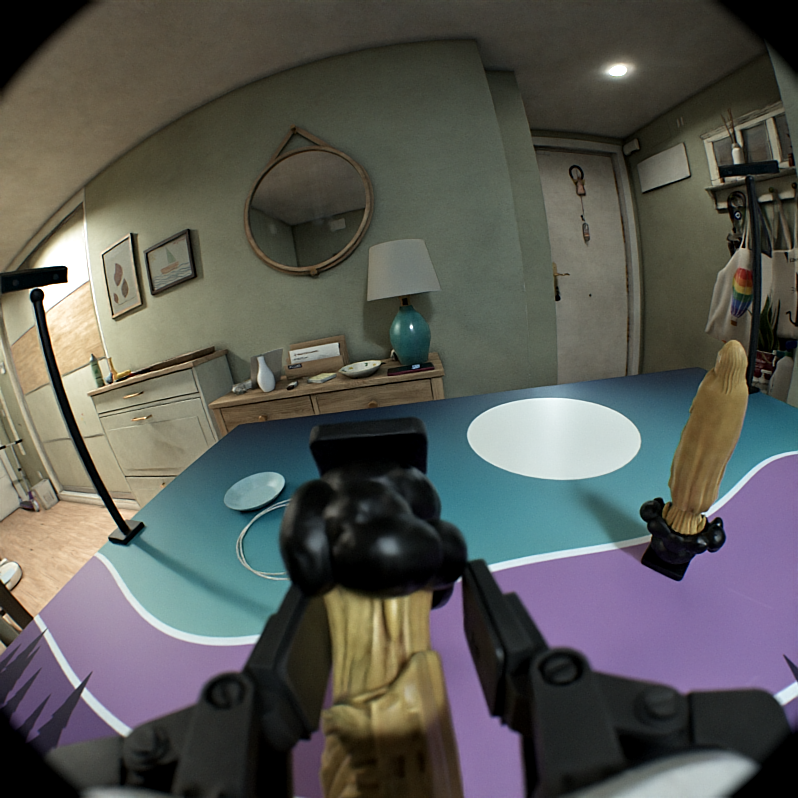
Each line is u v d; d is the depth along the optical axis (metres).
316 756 0.130
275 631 0.055
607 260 1.938
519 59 0.846
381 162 0.978
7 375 1.375
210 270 1.135
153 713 0.135
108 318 1.208
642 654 0.160
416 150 0.955
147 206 1.009
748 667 0.096
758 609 0.132
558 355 2.224
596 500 0.365
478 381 1.271
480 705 0.165
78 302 1.197
